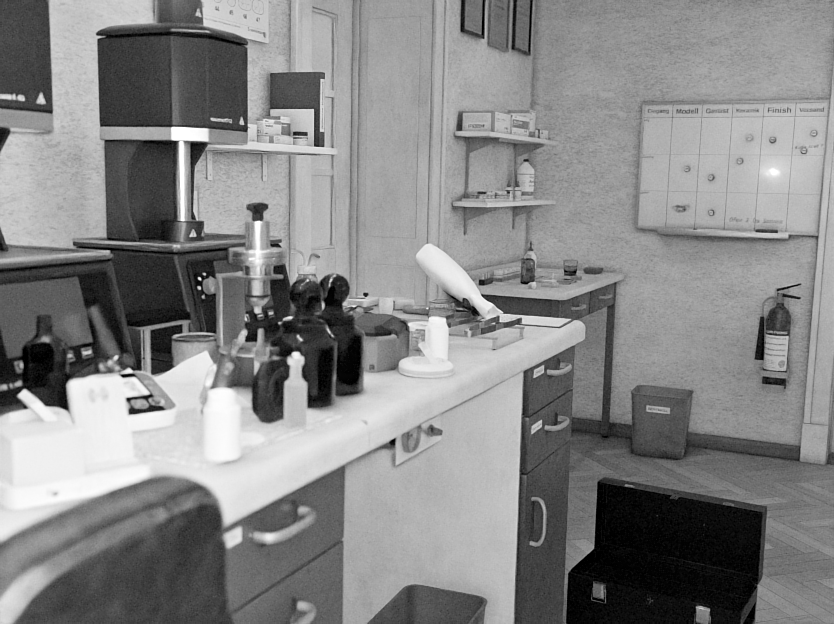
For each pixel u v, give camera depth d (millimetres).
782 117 4657
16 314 1538
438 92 4041
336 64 4021
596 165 5065
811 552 3616
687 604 2786
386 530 2543
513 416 2357
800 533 3809
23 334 1542
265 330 2137
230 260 1722
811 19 4571
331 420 1504
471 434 2409
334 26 3995
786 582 3338
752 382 4871
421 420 1693
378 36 4071
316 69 3916
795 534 3797
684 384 5011
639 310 5061
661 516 3090
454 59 4205
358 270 4245
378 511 2546
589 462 4689
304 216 3169
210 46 1989
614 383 5162
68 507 749
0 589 671
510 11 4773
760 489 4343
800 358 4765
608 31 4960
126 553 749
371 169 4158
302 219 3159
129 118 2019
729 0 4707
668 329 5011
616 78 4971
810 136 4617
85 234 2321
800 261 4712
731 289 4859
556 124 5127
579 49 5031
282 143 2745
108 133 2047
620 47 4945
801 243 4701
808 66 4599
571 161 5117
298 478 1332
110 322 1714
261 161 2954
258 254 1699
